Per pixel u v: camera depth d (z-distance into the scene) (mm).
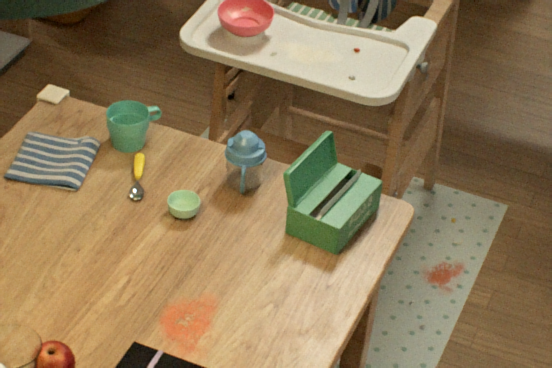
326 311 2097
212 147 2437
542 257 3311
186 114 3722
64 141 2409
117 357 1983
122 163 2379
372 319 2472
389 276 3213
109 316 2055
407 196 3477
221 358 1997
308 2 4287
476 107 3849
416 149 3144
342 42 2739
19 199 2276
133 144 2393
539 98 3912
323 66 2665
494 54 4101
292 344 2032
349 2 3104
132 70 3889
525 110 3854
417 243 3322
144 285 2119
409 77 2663
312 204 2223
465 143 3696
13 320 2032
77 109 2509
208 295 2110
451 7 2950
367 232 2265
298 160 2212
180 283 2129
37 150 2382
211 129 3032
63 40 4003
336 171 2303
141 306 2078
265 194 2333
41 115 2485
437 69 3096
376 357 2983
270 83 3308
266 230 2252
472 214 3433
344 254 2214
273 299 2112
